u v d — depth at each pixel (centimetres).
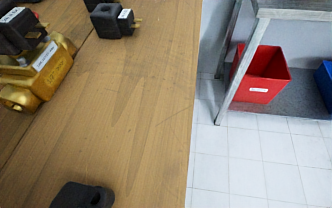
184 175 13.3
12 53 13.9
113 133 15.6
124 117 16.5
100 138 15.4
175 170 13.5
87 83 19.3
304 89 103.6
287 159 97.6
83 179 13.5
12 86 15.2
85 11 28.6
